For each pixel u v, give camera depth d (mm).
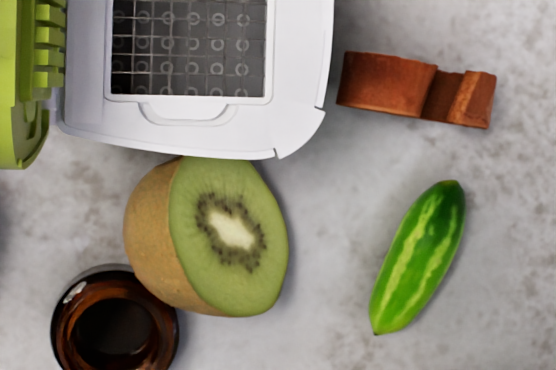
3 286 413
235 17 389
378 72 383
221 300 380
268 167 422
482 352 438
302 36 342
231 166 396
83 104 332
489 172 433
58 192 413
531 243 437
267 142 343
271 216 408
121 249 418
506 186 435
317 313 428
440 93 419
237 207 394
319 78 344
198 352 424
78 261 416
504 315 438
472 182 433
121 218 417
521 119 433
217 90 390
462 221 415
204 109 341
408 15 425
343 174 426
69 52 330
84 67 331
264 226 404
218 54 389
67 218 414
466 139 431
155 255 373
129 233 380
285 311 427
